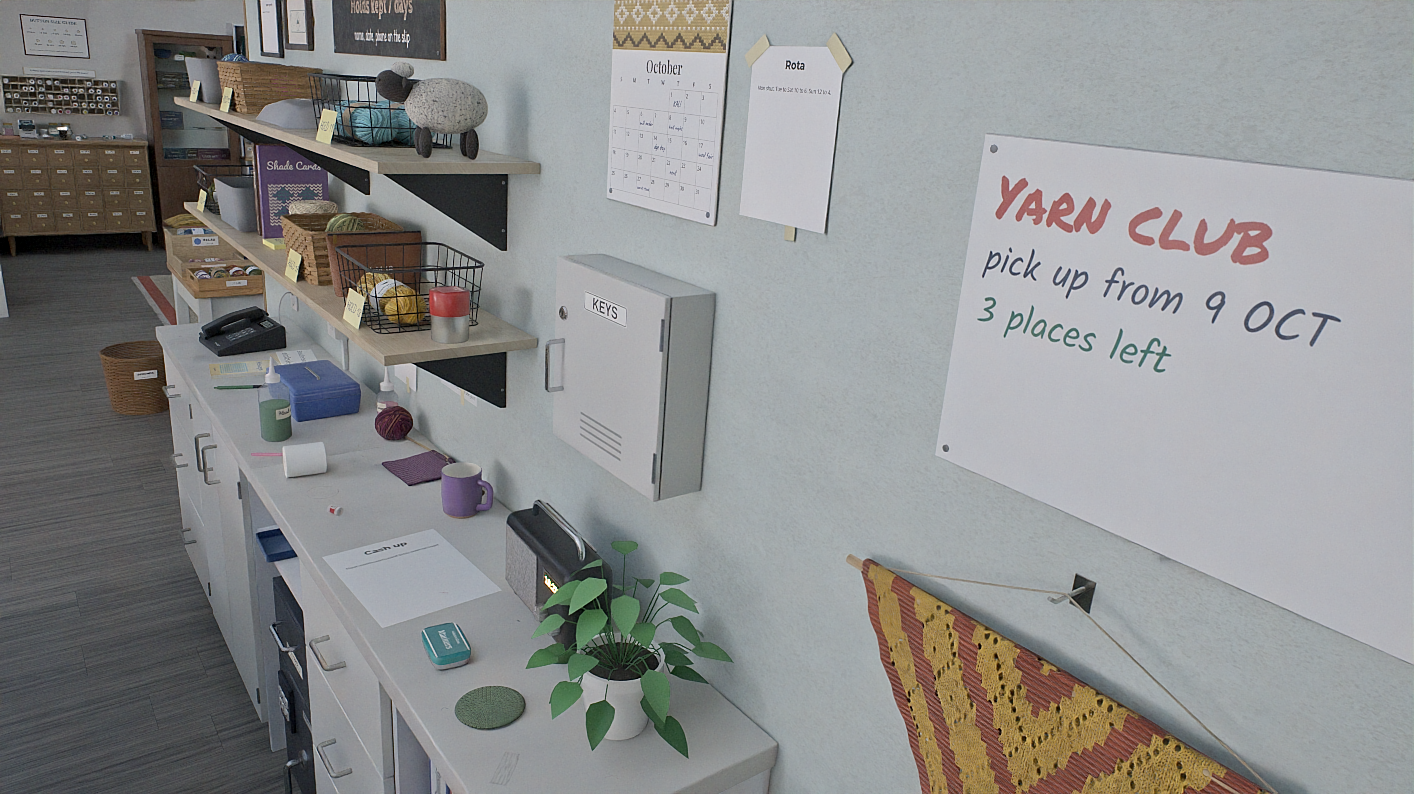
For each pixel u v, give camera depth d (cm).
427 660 144.1
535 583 151.2
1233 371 75.4
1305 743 75.7
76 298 662.4
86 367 526.0
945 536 103.0
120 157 793.9
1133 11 79.0
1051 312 87.9
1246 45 72.4
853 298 109.4
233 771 240.7
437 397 220.4
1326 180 68.4
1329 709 73.9
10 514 359.7
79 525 355.7
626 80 139.5
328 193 252.8
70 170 775.2
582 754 126.7
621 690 125.0
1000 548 97.4
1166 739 82.1
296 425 230.6
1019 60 88.2
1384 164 66.2
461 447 212.5
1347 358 68.8
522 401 183.9
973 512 99.6
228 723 257.7
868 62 102.9
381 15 213.8
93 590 314.6
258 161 240.7
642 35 134.8
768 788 135.6
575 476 170.4
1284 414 72.8
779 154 115.6
